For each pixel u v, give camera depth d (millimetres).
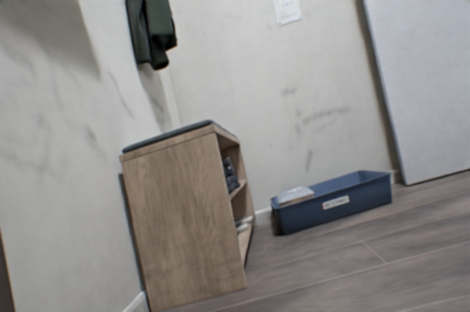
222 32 1659
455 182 1210
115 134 907
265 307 683
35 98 609
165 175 843
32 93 604
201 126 842
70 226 629
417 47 1361
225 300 786
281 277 821
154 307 845
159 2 1181
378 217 1074
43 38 674
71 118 711
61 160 645
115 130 912
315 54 1607
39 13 680
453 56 1331
